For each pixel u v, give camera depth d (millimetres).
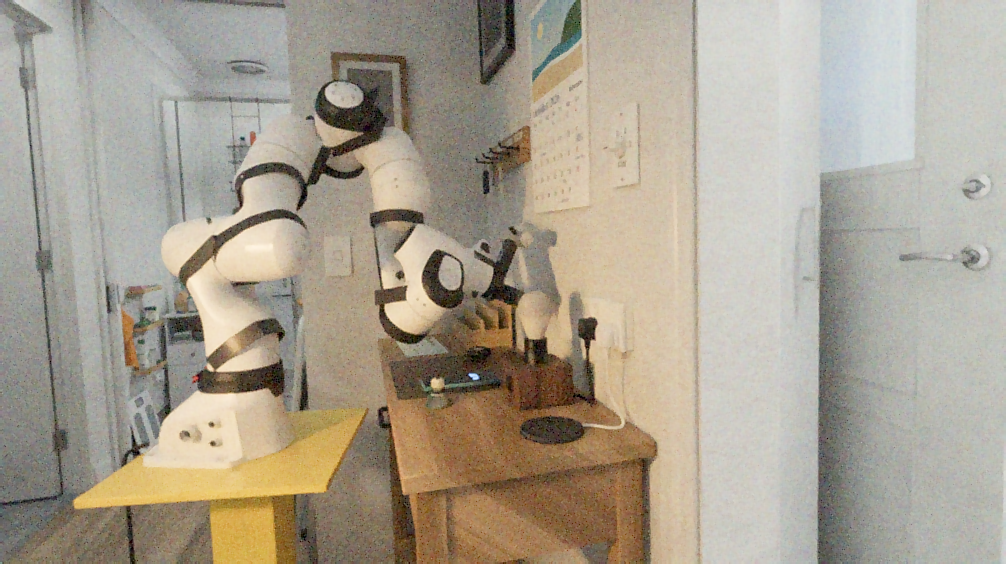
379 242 1018
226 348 838
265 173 907
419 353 1347
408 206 996
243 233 820
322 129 1004
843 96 1363
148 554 1901
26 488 2321
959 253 1093
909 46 1191
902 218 1208
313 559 1837
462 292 920
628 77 780
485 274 999
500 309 1480
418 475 665
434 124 1603
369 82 1532
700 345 643
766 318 665
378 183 997
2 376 2277
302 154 970
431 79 1593
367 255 1574
